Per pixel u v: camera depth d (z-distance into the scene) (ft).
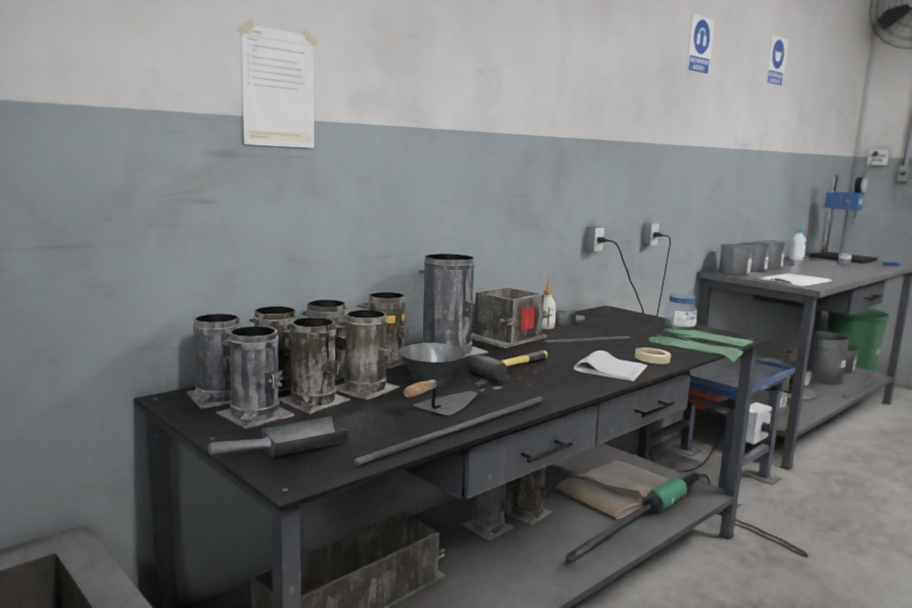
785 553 8.808
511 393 6.294
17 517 5.415
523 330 7.949
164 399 5.834
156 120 5.588
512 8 7.970
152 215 5.697
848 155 15.589
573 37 8.754
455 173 7.829
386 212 7.281
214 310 6.200
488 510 7.781
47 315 5.307
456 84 7.612
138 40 5.396
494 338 7.985
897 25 14.944
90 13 5.145
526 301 7.897
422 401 6.009
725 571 8.373
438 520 8.119
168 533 6.060
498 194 8.349
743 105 11.978
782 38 12.487
